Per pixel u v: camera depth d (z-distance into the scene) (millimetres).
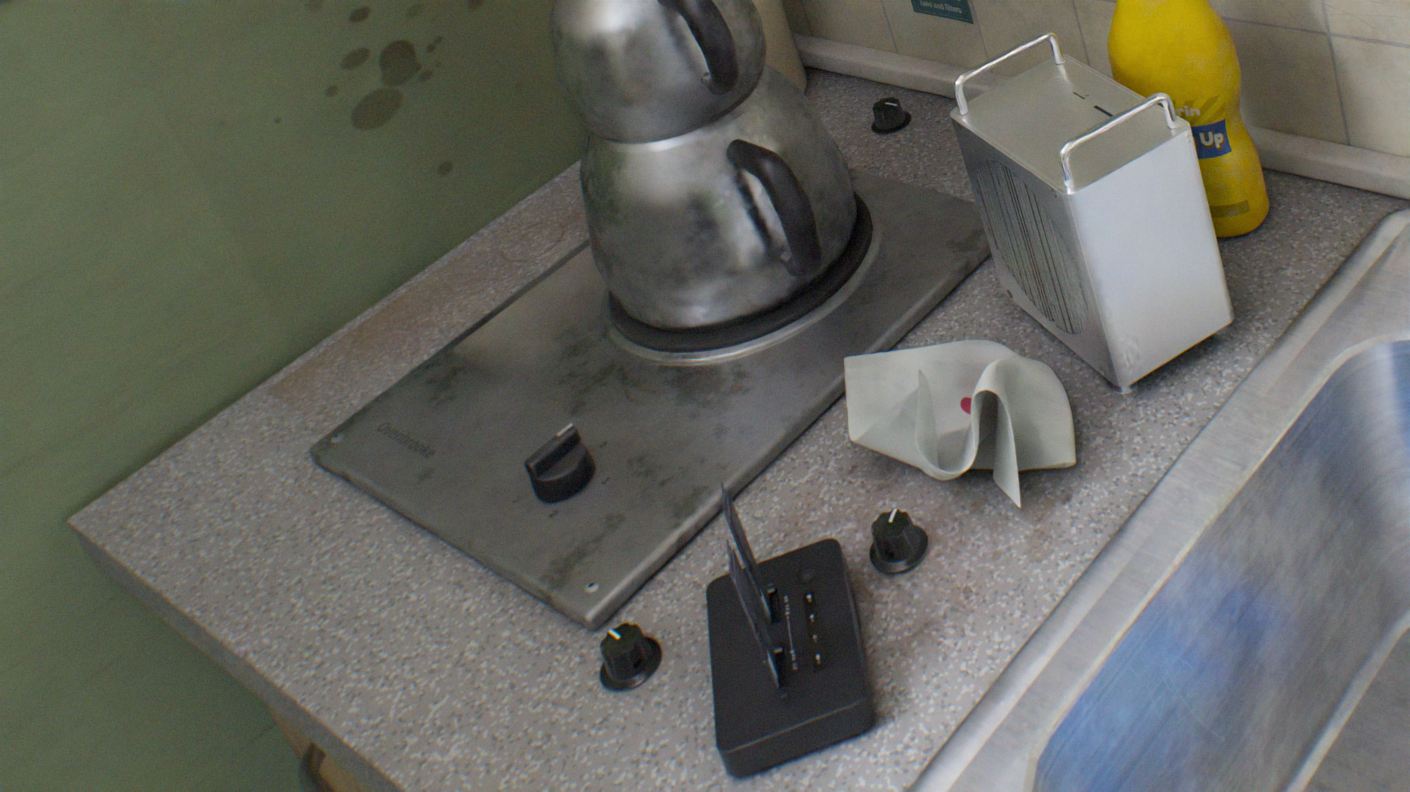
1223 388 922
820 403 986
